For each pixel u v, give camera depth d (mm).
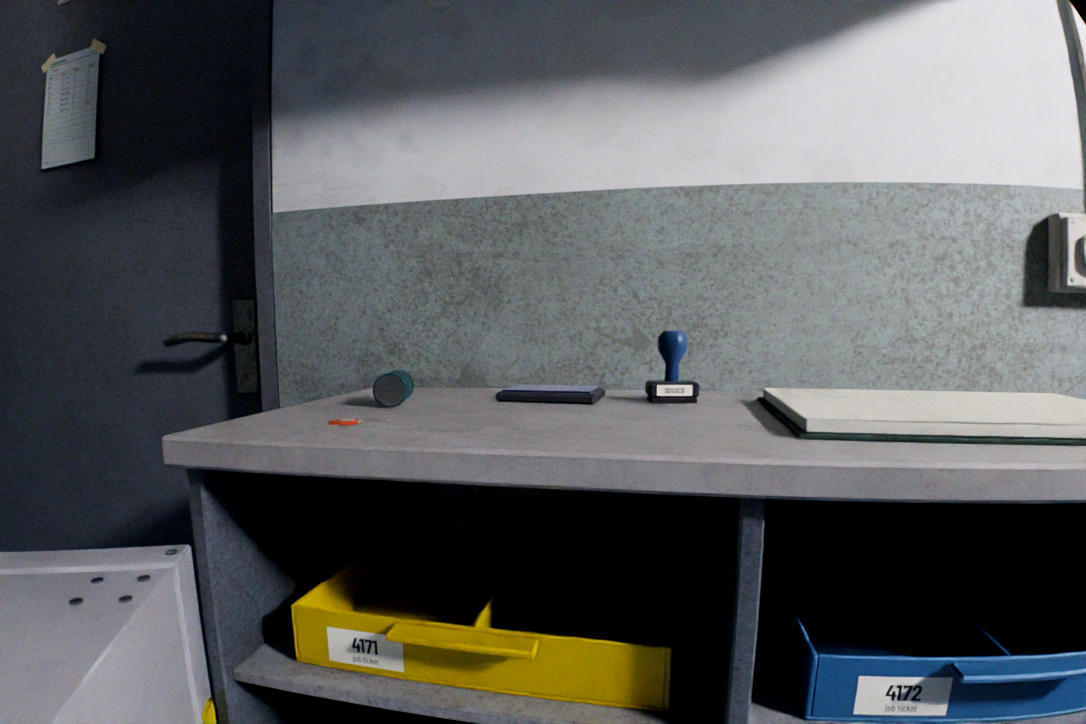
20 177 990
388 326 795
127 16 901
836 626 529
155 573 402
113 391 985
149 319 950
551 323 746
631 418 501
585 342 739
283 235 814
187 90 889
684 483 353
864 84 635
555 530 673
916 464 324
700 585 586
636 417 507
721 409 550
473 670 454
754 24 653
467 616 571
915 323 653
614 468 362
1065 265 581
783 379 693
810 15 638
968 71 605
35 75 960
